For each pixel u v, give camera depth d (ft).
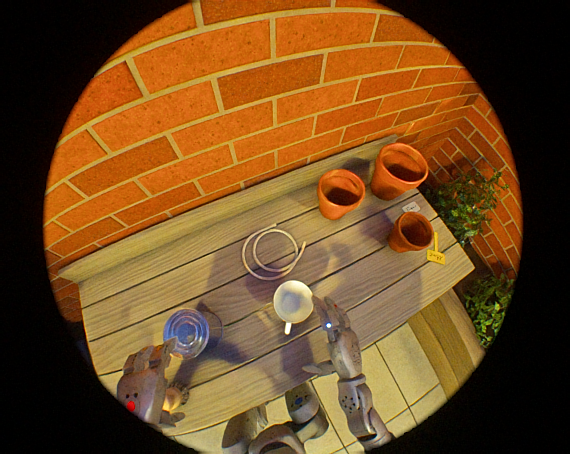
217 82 1.113
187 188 1.711
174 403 1.345
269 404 3.518
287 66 1.195
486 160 2.824
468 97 2.411
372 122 2.052
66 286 1.994
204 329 1.396
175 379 1.555
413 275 1.934
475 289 3.144
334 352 1.249
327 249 2.039
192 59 0.940
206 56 0.958
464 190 3.127
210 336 1.420
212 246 2.041
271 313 1.794
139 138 1.157
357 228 2.135
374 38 1.235
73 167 1.062
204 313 1.534
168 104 1.078
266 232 2.084
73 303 2.367
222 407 1.481
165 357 1.033
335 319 1.381
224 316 1.778
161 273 1.926
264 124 1.509
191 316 1.429
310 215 2.192
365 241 2.076
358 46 1.262
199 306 1.808
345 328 1.437
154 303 1.806
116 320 1.727
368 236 2.099
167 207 1.785
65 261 1.661
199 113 1.214
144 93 0.977
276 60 1.148
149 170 1.399
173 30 0.781
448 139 3.323
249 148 1.647
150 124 1.121
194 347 1.343
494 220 3.023
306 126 1.714
